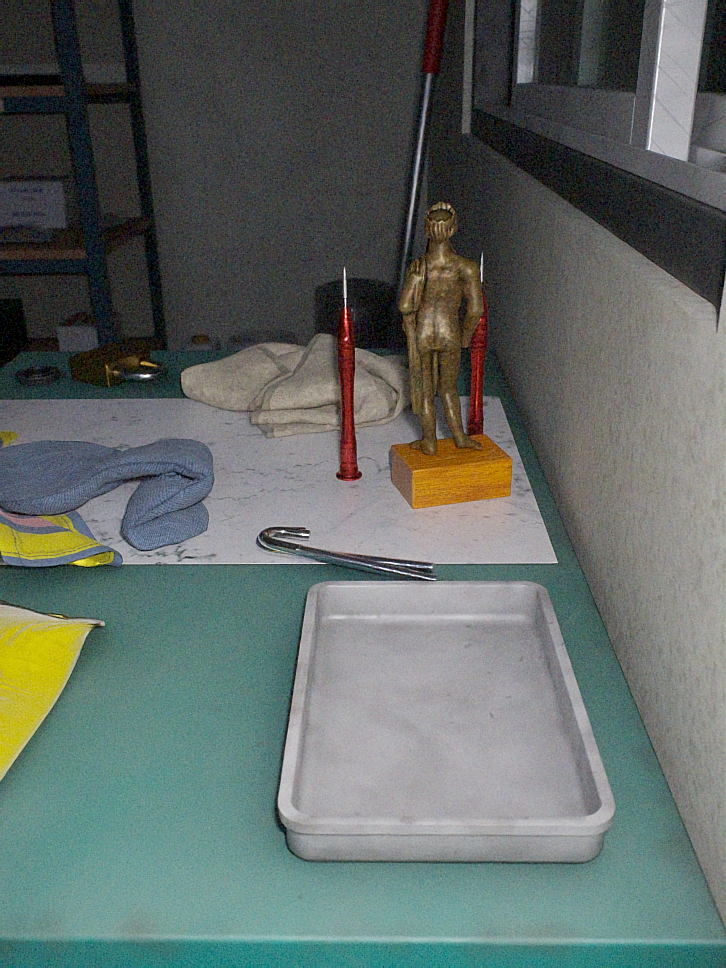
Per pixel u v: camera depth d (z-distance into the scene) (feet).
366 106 6.772
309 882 0.921
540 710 1.150
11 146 6.944
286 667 1.254
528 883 0.915
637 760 1.075
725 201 1.031
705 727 0.972
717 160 1.306
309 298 7.370
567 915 0.880
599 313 1.440
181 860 0.949
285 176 6.988
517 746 1.090
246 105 6.788
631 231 1.373
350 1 6.491
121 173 7.006
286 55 6.643
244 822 0.996
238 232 7.168
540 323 1.982
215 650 1.293
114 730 1.139
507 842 0.917
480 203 3.191
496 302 2.752
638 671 1.228
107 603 1.413
